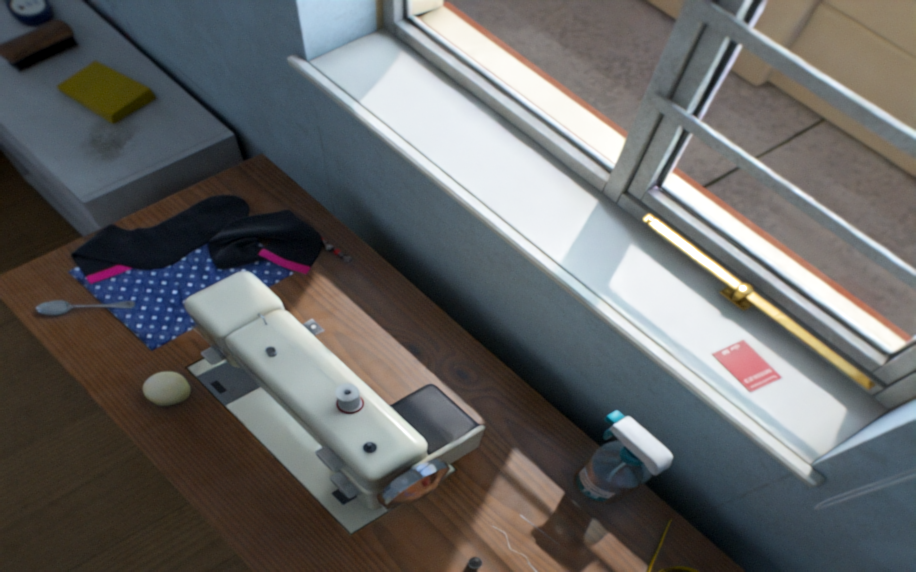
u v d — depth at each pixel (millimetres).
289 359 958
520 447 1141
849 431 891
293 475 1122
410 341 1207
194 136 1529
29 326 1207
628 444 917
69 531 1839
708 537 1246
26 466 1900
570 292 966
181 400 1153
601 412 1204
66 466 1901
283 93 1246
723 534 1193
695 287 962
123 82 1544
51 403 1965
